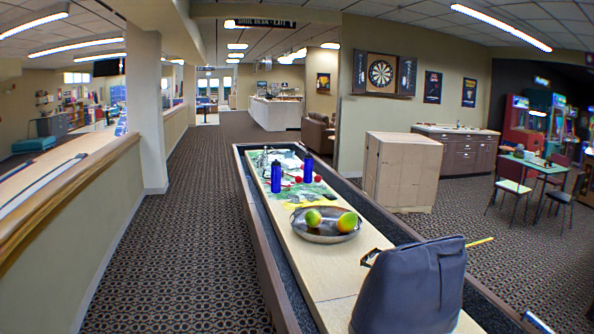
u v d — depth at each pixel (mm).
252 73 16203
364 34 4257
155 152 3740
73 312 1424
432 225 3173
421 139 3512
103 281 1982
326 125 6039
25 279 978
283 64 16490
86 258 1810
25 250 1038
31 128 7201
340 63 4318
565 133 5294
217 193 4029
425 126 4836
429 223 3225
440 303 718
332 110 9591
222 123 11154
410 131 4936
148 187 3841
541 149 4915
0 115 5268
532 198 3940
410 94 4575
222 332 1669
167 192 3986
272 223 1743
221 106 19946
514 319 739
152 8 2275
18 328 771
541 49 3627
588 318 1222
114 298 1820
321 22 4057
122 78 14628
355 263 1238
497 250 2546
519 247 2548
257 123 11222
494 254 2480
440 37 4594
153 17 2615
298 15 3938
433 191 3397
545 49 3319
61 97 9316
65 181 1609
